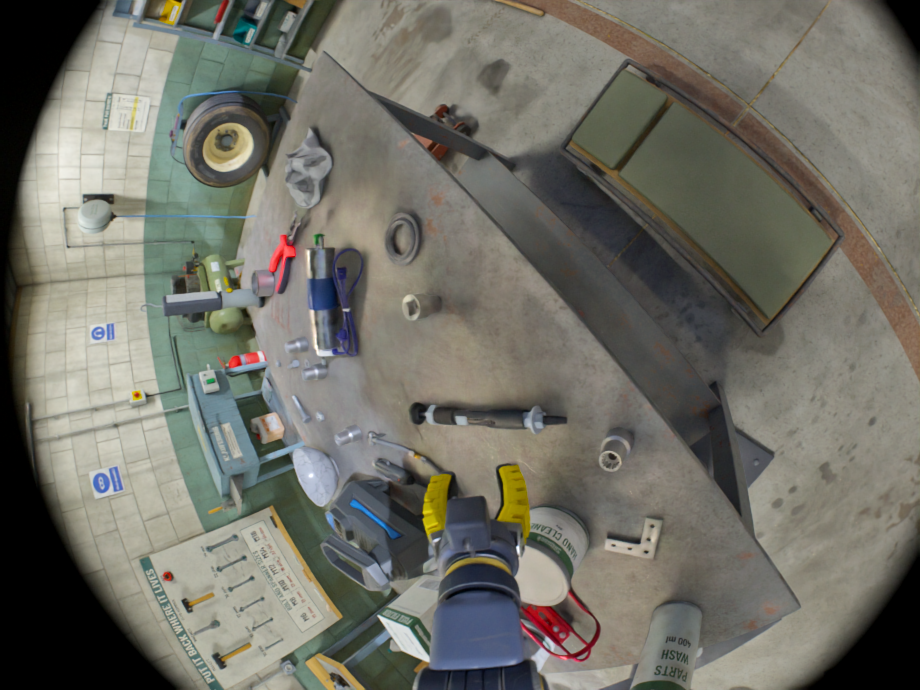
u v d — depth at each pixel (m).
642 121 0.890
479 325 0.396
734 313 0.856
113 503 1.109
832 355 0.718
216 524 1.633
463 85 1.357
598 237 1.124
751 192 0.761
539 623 0.350
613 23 0.976
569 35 1.074
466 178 1.136
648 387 0.874
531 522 0.336
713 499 0.264
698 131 0.819
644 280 1.053
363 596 1.962
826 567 0.654
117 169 1.522
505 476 0.248
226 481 1.640
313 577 1.758
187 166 1.810
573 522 0.336
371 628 1.787
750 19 0.706
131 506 1.212
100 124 1.179
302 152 0.545
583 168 1.044
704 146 0.817
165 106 1.566
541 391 0.361
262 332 0.787
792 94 0.694
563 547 0.300
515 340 0.372
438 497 0.228
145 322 2.105
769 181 0.726
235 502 1.746
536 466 0.372
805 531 0.734
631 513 0.312
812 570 0.688
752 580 0.232
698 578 0.268
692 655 0.202
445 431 0.443
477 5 1.272
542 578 0.287
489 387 0.397
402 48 1.547
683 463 0.282
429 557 0.392
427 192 0.422
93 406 1.328
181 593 1.091
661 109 0.886
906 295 0.545
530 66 1.179
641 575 0.306
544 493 0.369
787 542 0.770
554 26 1.099
